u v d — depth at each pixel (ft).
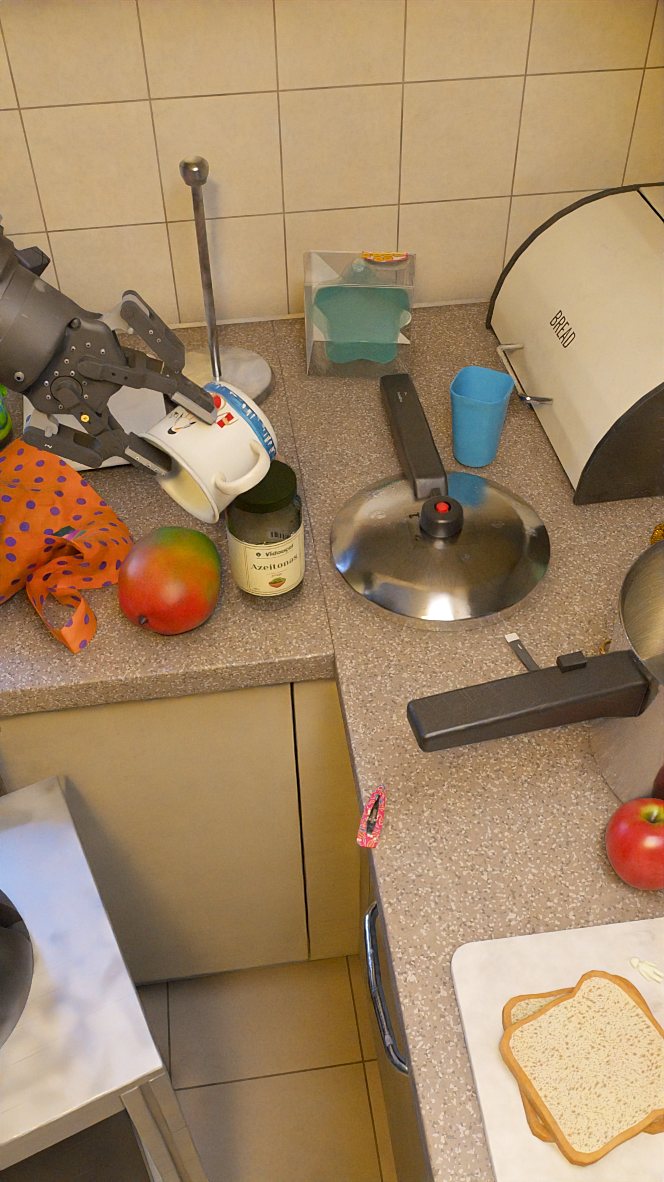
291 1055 5.183
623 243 3.878
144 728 3.513
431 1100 2.267
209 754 3.677
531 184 4.296
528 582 3.305
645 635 3.034
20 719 3.384
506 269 4.301
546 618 3.283
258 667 3.188
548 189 4.323
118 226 4.172
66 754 3.556
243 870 4.309
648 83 4.056
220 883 4.361
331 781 3.916
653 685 2.454
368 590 3.291
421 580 3.266
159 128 3.915
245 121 3.943
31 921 2.919
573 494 3.709
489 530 3.408
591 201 4.130
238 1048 5.210
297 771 3.990
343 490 3.740
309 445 3.929
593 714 2.484
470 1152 2.191
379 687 3.093
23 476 3.730
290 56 3.795
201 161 3.537
